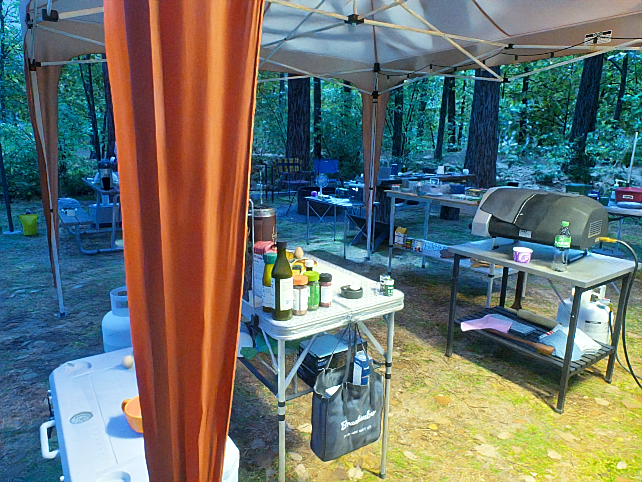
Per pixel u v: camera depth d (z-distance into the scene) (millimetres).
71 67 33359
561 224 2238
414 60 4105
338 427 1397
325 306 1456
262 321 1394
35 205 8555
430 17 3304
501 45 3215
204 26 556
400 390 2419
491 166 8812
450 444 1996
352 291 1564
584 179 12592
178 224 604
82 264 4700
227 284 657
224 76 606
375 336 3076
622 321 2352
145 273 615
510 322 2694
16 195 9437
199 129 581
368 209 4896
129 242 651
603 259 2416
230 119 617
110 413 1426
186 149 583
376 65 4446
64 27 2962
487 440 2025
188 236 610
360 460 1888
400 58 4225
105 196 6696
